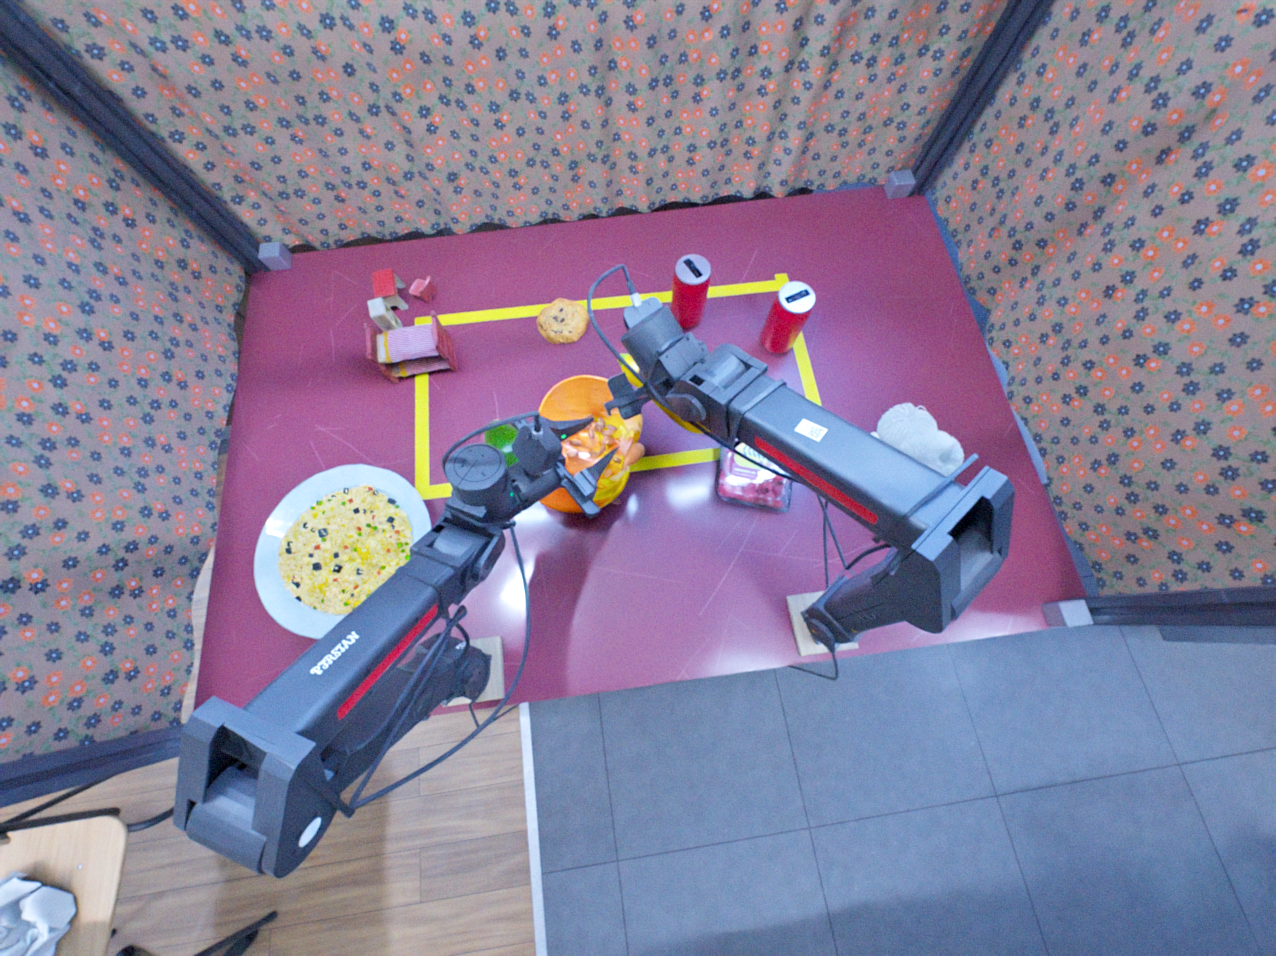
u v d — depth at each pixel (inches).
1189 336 22.48
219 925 53.67
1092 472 27.81
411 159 32.34
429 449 32.26
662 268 36.47
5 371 21.58
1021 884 53.79
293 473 31.88
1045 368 29.76
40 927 37.93
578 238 37.44
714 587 29.27
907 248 36.72
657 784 57.24
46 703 21.35
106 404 25.69
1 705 19.85
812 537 30.11
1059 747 57.83
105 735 23.58
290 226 36.02
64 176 25.14
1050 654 60.99
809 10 27.08
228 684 27.98
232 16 23.87
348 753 14.67
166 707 26.74
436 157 31.85
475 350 34.53
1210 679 59.86
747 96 31.31
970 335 34.34
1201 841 54.78
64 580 22.89
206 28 24.42
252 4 23.63
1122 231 24.62
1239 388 21.01
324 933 53.32
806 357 33.97
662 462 31.75
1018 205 30.40
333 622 27.76
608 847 55.39
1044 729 58.43
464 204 35.75
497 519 20.93
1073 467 29.11
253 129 28.92
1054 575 29.21
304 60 26.28
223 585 29.72
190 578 29.32
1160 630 57.55
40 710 21.15
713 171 35.77
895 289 35.61
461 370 34.05
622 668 27.95
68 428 23.69
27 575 21.50
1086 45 25.54
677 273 30.31
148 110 27.14
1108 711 58.93
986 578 13.87
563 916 53.49
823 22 27.47
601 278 19.57
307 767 12.22
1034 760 57.45
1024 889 53.65
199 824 12.52
